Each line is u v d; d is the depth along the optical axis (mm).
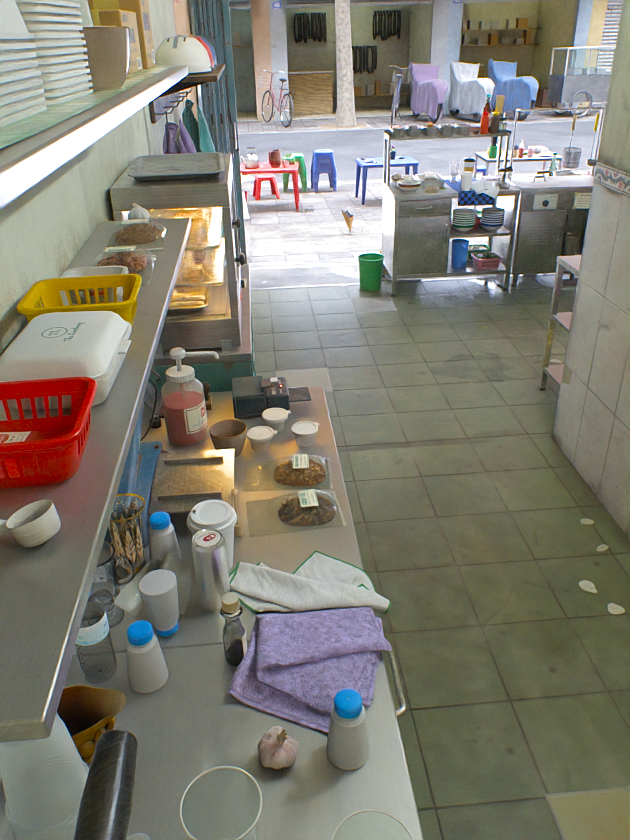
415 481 3088
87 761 981
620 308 2656
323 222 7318
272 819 908
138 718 1048
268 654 1090
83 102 719
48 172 451
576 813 1770
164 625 1165
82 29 818
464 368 4097
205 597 1220
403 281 5529
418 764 1900
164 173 1940
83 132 553
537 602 2422
